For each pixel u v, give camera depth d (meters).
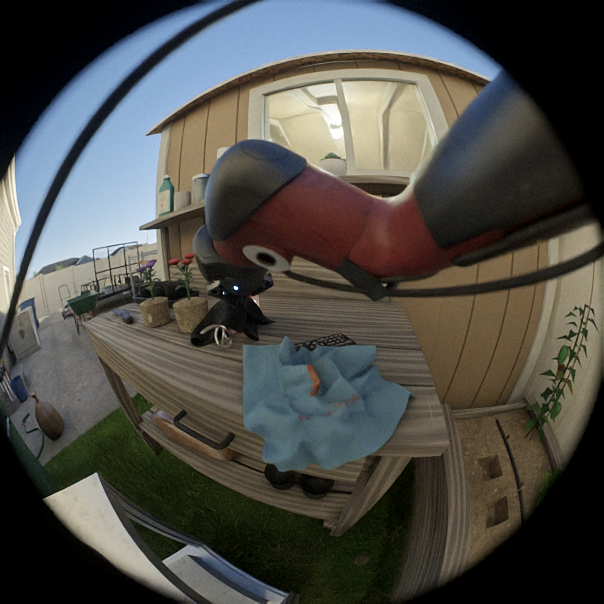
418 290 0.131
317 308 0.631
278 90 0.549
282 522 0.522
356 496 0.277
